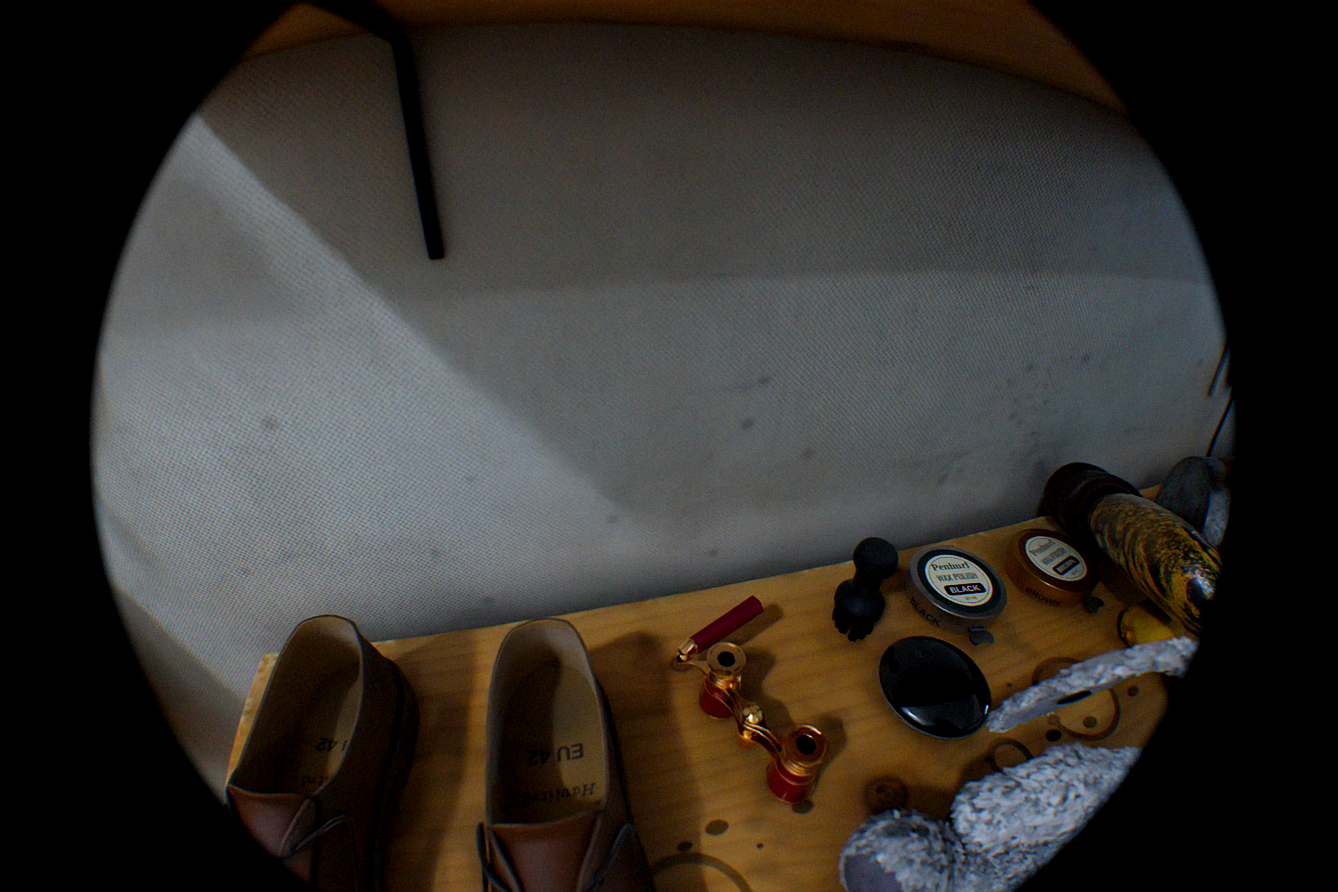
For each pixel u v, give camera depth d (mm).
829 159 264
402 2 141
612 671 346
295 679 271
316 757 257
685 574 427
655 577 420
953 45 197
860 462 401
